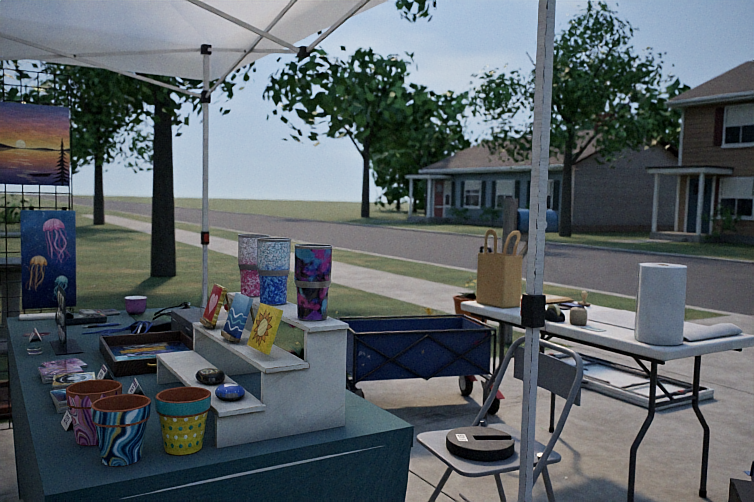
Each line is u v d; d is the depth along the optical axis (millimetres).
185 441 1319
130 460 1269
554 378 2249
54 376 1747
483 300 3384
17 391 1994
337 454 1436
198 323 1860
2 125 3266
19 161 3316
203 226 3923
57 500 1146
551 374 2265
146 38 3733
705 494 2886
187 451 1325
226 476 1307
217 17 3410
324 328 1462
